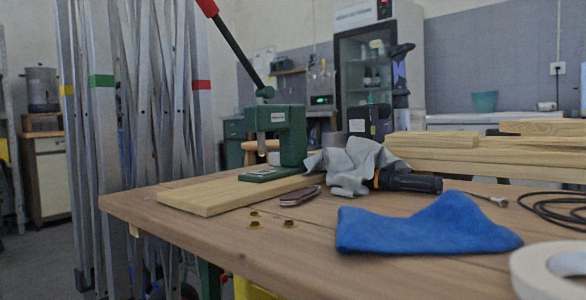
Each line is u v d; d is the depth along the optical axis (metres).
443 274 0.291
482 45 2.731
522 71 2.561
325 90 3.319
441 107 2.990
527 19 2.514
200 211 0.493
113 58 0.904
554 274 0.243
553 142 0.770
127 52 0.816
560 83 2.413
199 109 0.951
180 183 0.751
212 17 0.578
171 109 0.907
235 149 4.133
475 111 2.555
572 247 0.283
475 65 2.778
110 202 0.615
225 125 4.235
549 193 0.530
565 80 2.392
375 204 0.516
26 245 2.500
